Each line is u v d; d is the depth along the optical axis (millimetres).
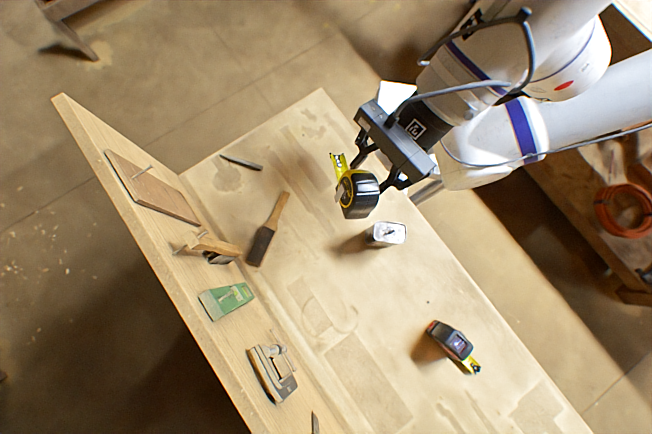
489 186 1676
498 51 292
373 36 1849
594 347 1520
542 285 1574
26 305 1485
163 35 1810
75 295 1500
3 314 1474
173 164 1650
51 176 1618
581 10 259
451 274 720
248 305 575
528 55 287
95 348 1455
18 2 1827
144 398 1417
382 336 687
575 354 1510
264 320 616
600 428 1446
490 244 1610
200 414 1411
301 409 469
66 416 1394
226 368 335
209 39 1813
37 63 1749
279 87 1761
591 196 1500
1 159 1629
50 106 1698
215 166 757
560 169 1525
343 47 1827
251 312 563
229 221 730
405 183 443
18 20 1803
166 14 1839
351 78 1786
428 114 363
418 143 392
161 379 1436
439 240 735
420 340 688
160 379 1435
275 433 332
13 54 1756
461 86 302
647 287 1417
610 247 1451
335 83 1777
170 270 355
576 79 364
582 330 1535
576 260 1606
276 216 725
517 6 270
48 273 1518
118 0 1795
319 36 1838
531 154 619
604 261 1609
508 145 628
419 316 698
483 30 293
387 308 700
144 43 1795
